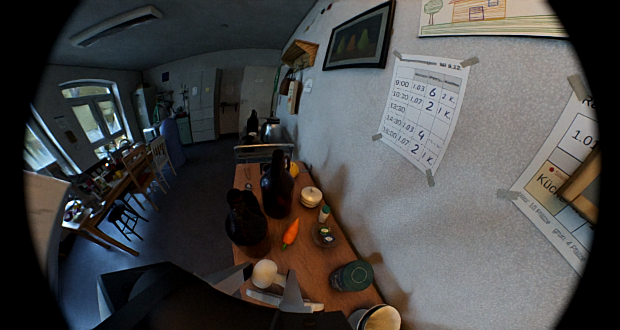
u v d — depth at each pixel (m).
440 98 0.123
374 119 0.331
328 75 0.517
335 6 0.255
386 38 0.161
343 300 0.235
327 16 0.357
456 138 0.112
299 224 0.488
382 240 0.312
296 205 0.568
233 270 0.086
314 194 0.538
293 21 0.787
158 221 0.588
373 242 0.346
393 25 0.119
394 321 0.092
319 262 0.362
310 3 0.406
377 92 0.293
